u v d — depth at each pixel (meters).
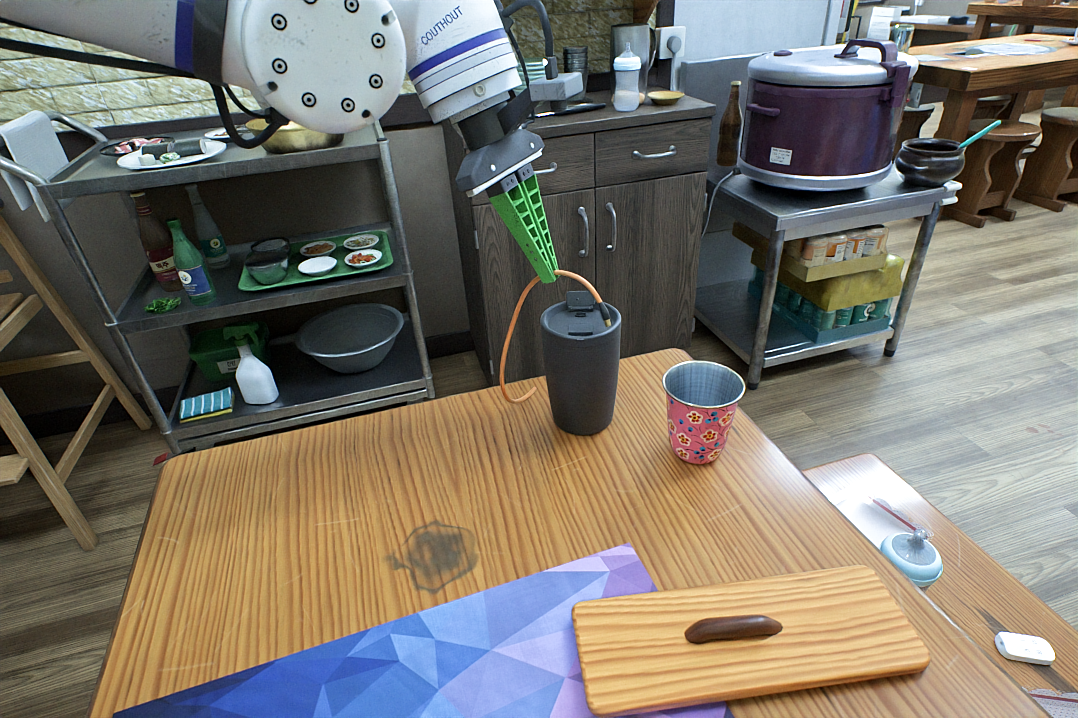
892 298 2.426
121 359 1.927
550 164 1.586
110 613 1.398
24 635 1.362
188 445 1.636
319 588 0.559
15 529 1.637
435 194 1.947
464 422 0.752
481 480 0.665
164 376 1.996
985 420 1.784
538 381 0.817
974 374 1.975
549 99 0.532
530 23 1.772
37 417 1.933
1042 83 2.851
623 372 0.824
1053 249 2.717
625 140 1.614
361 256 1.667
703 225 2.301
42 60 1.500
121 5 0.349
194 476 0.697
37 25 0.357
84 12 0.348
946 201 1.757
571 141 1.573
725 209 1.902
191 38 0.370
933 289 2.470
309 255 1.698
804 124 1.603
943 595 0.857
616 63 1.558
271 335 2.030
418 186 1.918
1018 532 1.444
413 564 0.575
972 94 2.733
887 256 1.902
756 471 0.653
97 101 1.572
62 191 1.255
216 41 0.372
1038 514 1.485
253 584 0.566
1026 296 2.380
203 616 0.541
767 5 1.946
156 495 0.674
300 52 0.371
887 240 2.902
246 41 0.361
